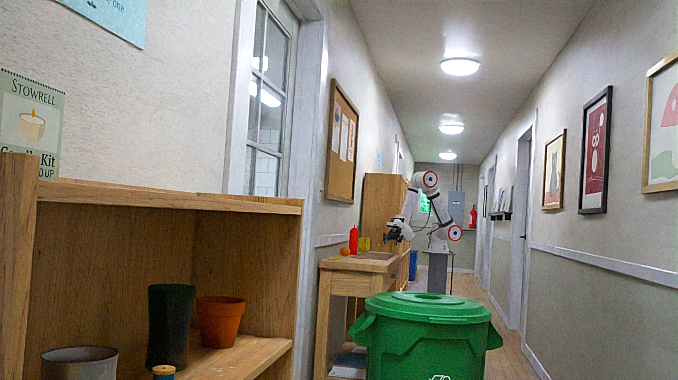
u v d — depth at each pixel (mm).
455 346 2358
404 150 9173
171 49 1281
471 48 4240
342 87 3404
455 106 6399
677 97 1988
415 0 3383
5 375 443
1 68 592
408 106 6574
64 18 920
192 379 987
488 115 6800
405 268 5781
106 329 1052
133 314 1144
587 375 2938
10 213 448
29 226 458
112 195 575
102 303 1035
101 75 1027
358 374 3128
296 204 1367
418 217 12668
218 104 1564
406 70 4989
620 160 2603
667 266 2003
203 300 1267
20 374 458
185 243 1361
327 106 3005
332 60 3064
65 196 503
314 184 2716
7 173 450
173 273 1308
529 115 5365
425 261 12612
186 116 1375
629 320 2358
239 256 1386
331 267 2935
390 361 2411
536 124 5005
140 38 1142
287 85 2611
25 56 840
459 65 4534
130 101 1127
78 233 954
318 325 2953
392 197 4450
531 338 4659
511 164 6703
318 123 2725
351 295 2941
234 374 1033
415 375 2353
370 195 4480
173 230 1295
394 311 2375
